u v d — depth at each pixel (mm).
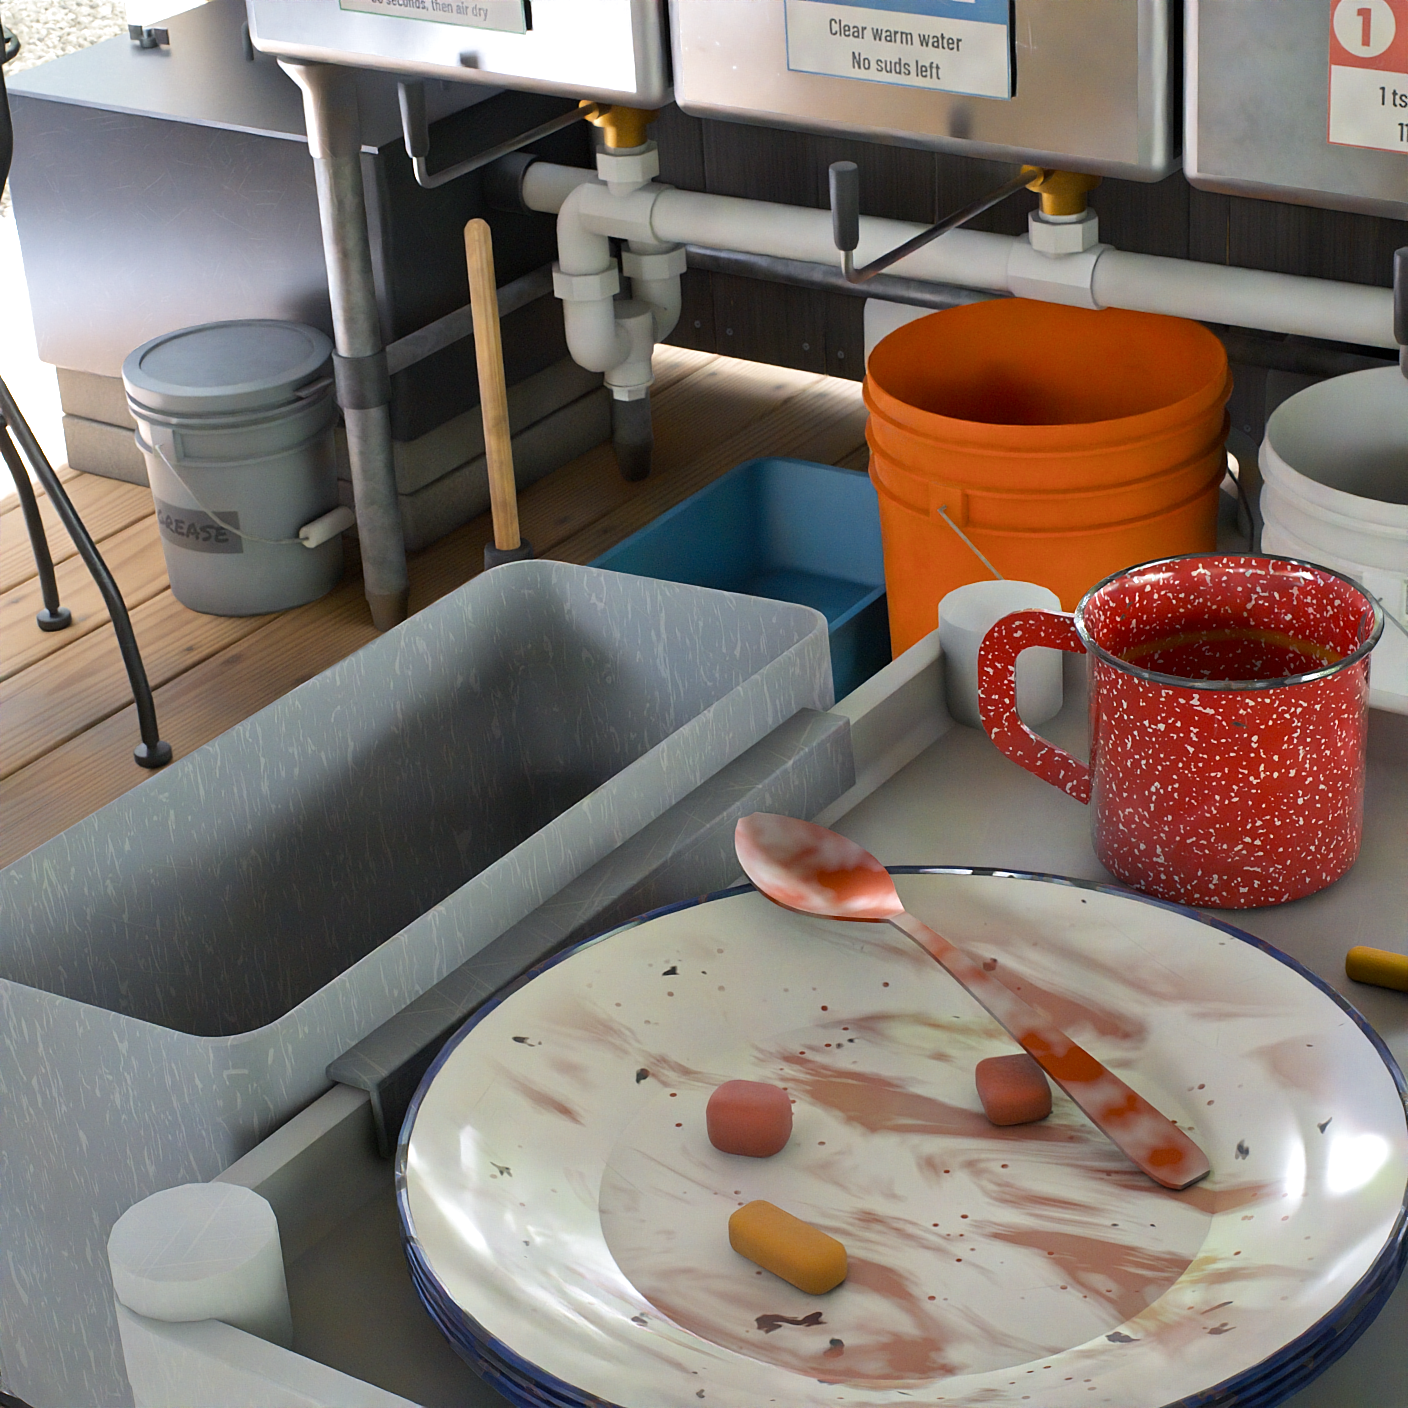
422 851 1126
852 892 937
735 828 1002
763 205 2928
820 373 3601
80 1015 886
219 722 2975
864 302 3527
